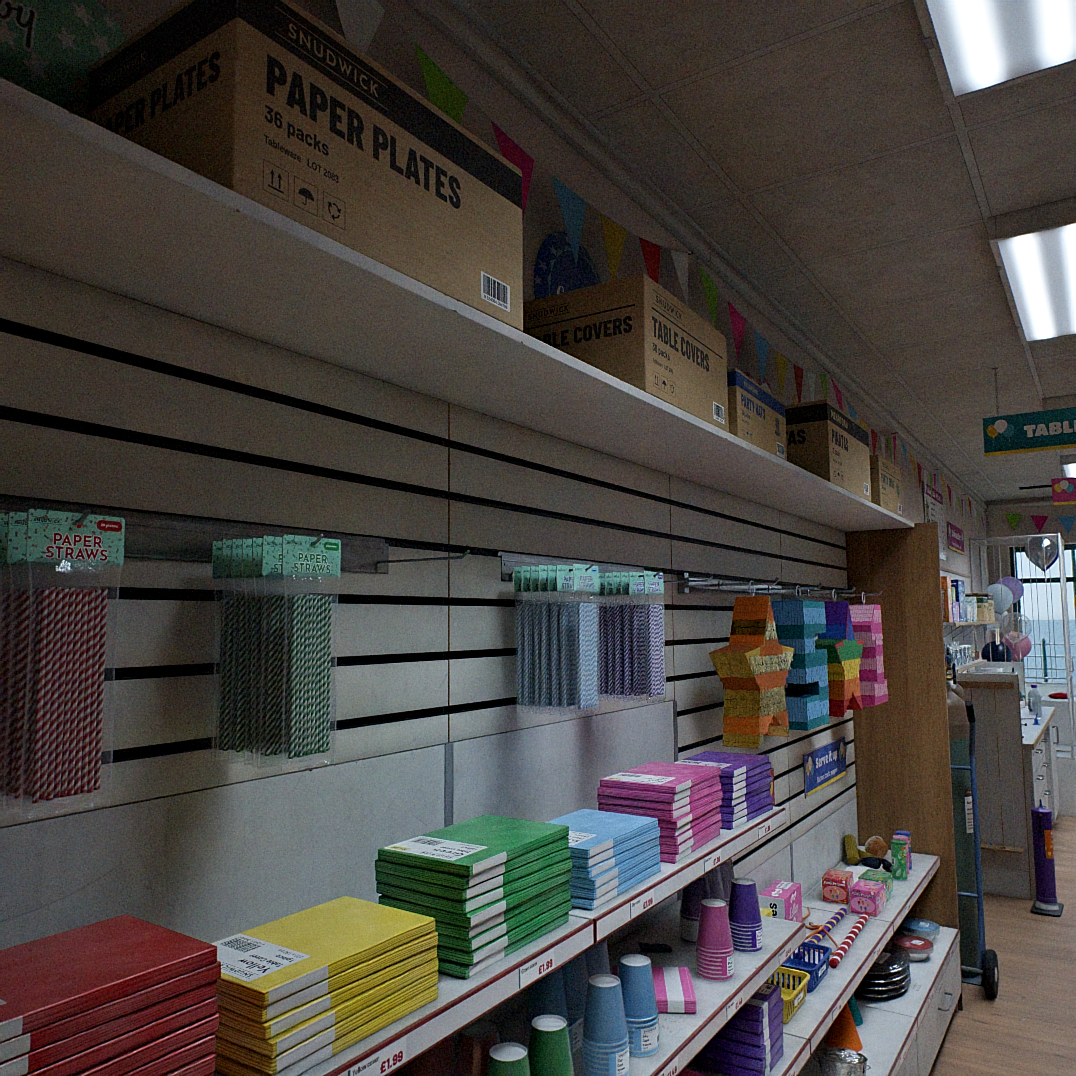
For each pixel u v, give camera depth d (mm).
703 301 2809
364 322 1202
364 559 1420
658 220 2527
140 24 1161
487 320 1227
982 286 3282
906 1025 2834
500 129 1766
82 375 1043
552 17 1804
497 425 1762
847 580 4074
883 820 3909
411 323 1207
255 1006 892
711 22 1823
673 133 2236
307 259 993
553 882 1334
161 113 969
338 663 1379
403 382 1502
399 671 1477
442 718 1564
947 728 3790
